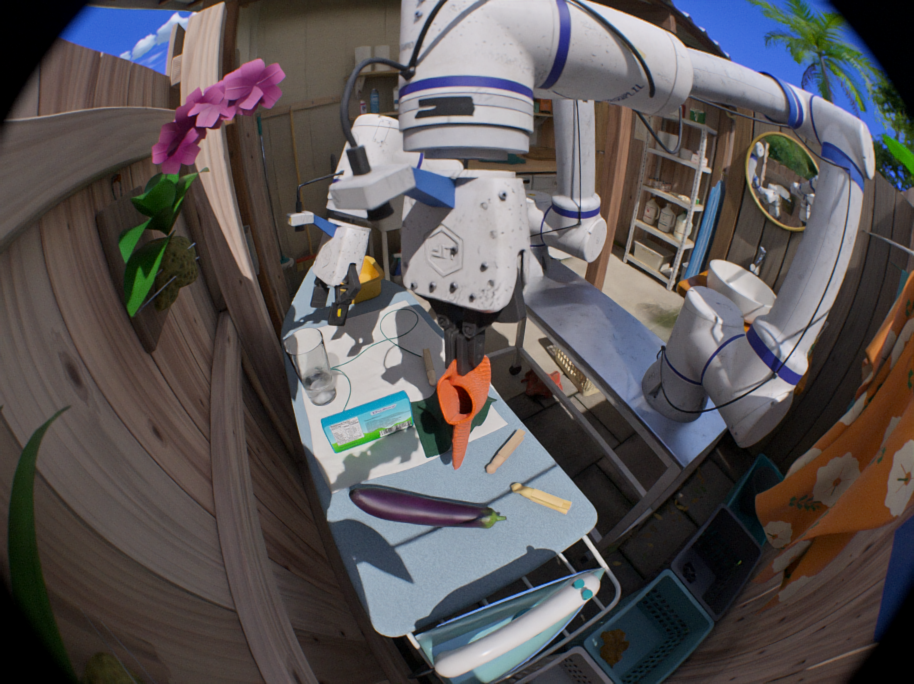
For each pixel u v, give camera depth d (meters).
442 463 0.548
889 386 0.099
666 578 0.793
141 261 0.218
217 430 0.452
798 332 0.356
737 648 0.349
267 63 1.418
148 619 0.098
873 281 0.443
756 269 1.073
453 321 0.299
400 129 0.204
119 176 0.202
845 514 0.111
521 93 0.178
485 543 0.441
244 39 1.155
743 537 0.827
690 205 2.211
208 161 0.471
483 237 0.224
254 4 0.950
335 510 0.473
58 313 0.113
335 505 0.480
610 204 1.558
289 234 2.363
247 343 0.762
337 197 0.173
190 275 0.328
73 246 0.133
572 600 0.274
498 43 0.150
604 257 1.780
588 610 0.970
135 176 0.268
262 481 0.639
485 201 0.212
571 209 0.922
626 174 2.994
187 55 0.271
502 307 0.246
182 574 0.194
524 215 0.232
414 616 0.355
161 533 0.198
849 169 0.140
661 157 2.479
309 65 1.597
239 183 0.756
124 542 0.131
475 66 0.157
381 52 1.651
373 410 0.533
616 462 1.267
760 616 0.394
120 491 0.161
